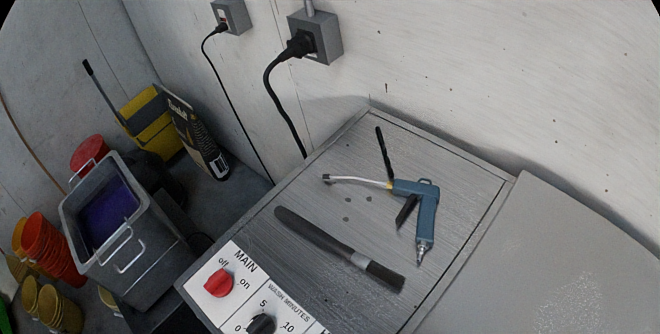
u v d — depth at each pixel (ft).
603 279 1.282
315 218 1.996
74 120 6.015
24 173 5.269
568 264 1.393
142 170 5.182
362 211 1.974
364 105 2.762
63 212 2.620
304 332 1.596
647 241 1.391
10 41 3.465
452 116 2.159
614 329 1.094
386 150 2.187
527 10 1.280
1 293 4.835
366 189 2.063
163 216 2.861
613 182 1.464
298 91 3.338
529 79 1.544
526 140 1.826
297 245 1.906
